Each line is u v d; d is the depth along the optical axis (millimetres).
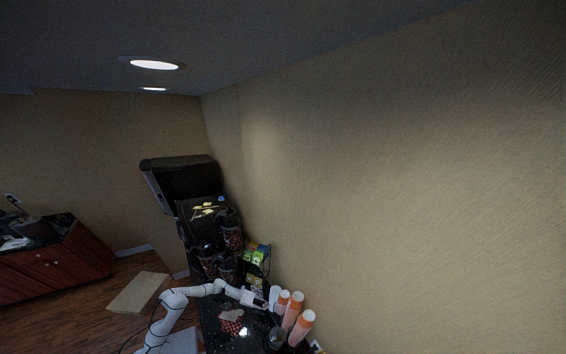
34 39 286
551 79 150
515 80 165
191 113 1320
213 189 1446
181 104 1259
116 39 279
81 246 2127
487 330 246
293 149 499
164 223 1842
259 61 383
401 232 306
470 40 179
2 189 1768
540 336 204
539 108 159
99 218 2357
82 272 2215
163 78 611
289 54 334
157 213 1733
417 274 306
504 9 158
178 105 1256
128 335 1889
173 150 1430
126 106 1143
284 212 682
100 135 1180
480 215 214
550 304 190
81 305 2168
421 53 213
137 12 200
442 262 267
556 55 145
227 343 1025
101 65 447
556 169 161
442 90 208
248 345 1018
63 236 1912
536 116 161
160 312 2110
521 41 156
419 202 267
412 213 281
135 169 1401
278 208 718
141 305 2039
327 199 444
